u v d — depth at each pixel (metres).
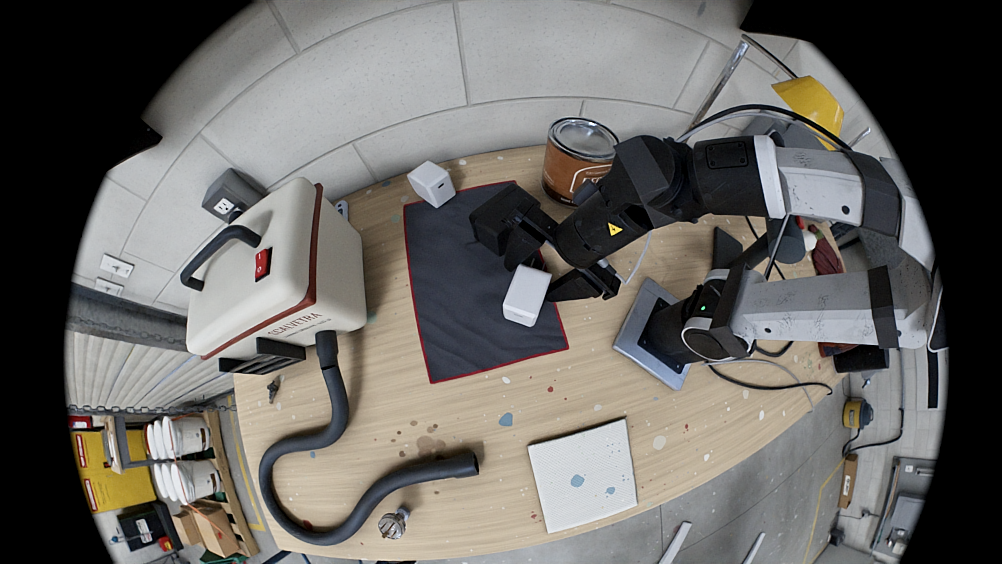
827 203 0.054
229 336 0.216
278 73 0.110
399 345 0.387
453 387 0.381
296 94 0.162
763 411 0.369
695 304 0.263
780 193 0.078
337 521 0.361
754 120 0.258
